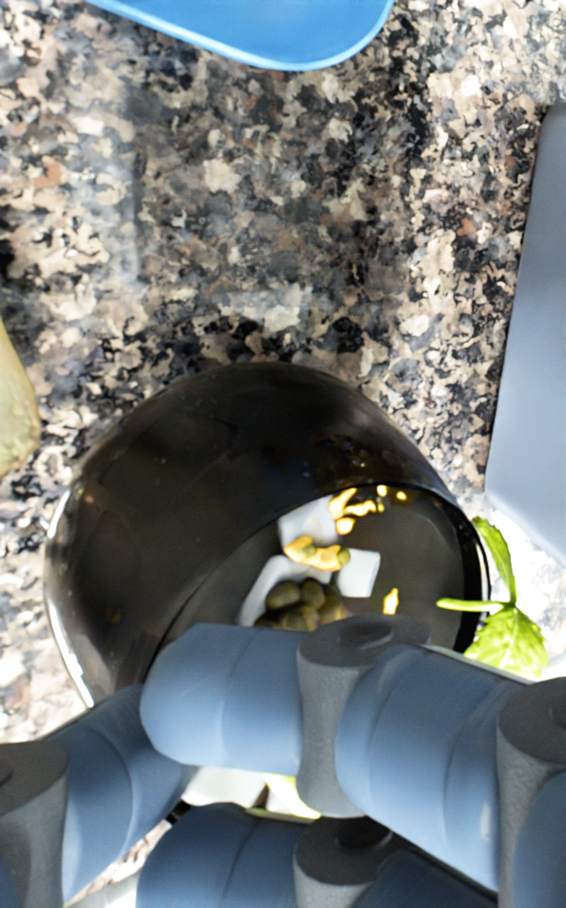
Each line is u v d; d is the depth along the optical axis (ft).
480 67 0.925
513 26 0.947
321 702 0.281
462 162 0.926
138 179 0.708
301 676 0.289
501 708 0.244
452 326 0.947
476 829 0.227
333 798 0.277
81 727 0.307
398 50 0.855
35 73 0.649
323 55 0.672
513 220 0.985
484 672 0.269
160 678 0.303
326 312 0.841
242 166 0.765
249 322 0.790
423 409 0.936
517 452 0.937
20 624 0.694
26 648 0.700
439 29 0.883
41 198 0.663
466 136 0.925
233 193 0.763
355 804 0.268
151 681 0.305
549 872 0.187
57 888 0.270
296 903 0.282
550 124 0.954
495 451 0.973
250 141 0.767
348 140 0.832
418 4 0.863
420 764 0.245
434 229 0.913
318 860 0.286
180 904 0.288
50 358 0.683
